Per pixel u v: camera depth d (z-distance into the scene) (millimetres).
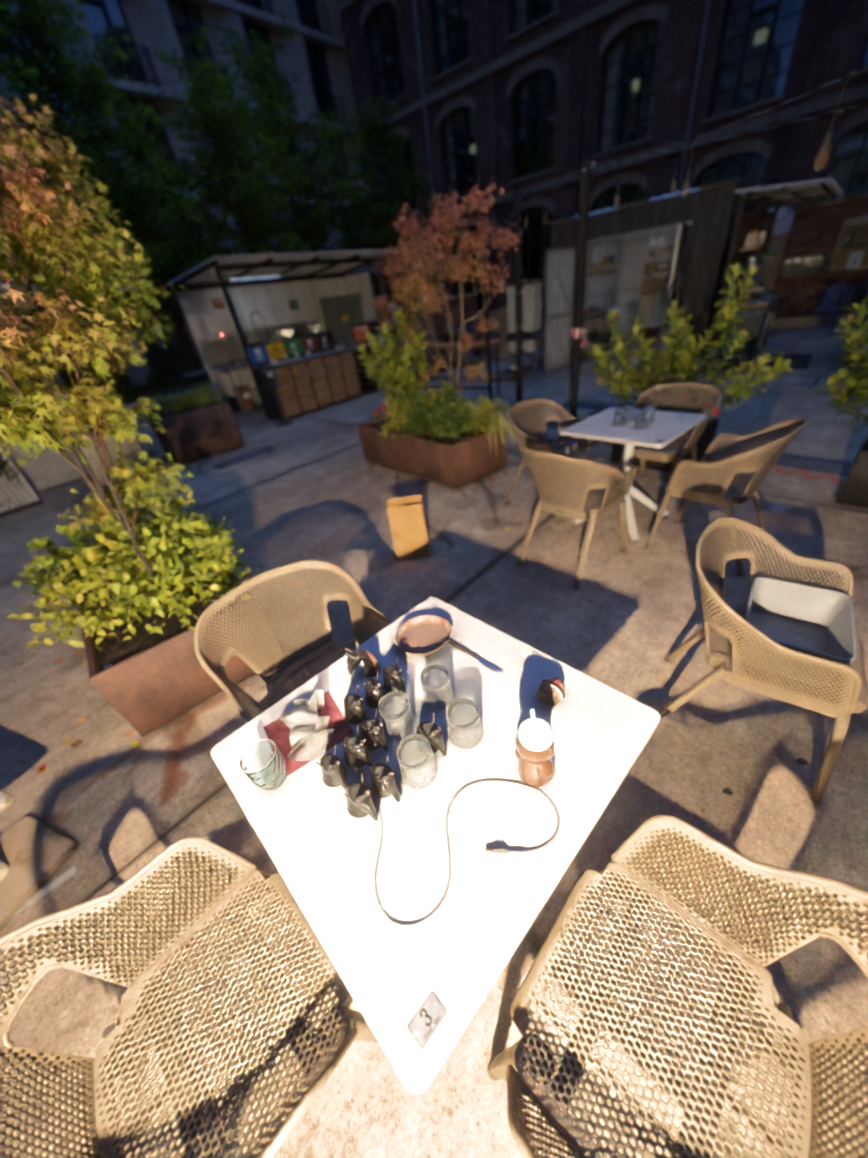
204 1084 815
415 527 2989
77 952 839
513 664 1147
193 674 2055
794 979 1101
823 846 1334
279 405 7569
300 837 836
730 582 2458
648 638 2171
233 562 2133
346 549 3392
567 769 883
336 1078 1058
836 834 1356
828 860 1302
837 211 8263
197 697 2114
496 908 701
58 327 1468
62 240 1496
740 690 1845
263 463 5769
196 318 8417
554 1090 718
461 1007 609
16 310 1863
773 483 3416
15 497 5293
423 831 816
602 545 2964
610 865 979
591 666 2063
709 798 1494
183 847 955
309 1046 804
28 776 1939
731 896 818
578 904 928
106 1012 1217
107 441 5160
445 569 2960
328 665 1656
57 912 815
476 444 4044
